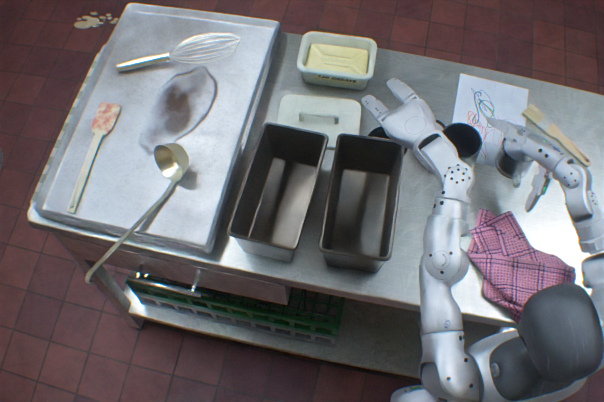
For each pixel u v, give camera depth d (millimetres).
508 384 996
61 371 2122
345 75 1467
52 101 2624
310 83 1532
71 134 1444
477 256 1330
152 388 2104
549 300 879
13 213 2391
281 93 1530
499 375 1006
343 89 1535
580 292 887
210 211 1362
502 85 1544
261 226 1378
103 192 1382
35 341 2167
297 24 2793
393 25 2793
